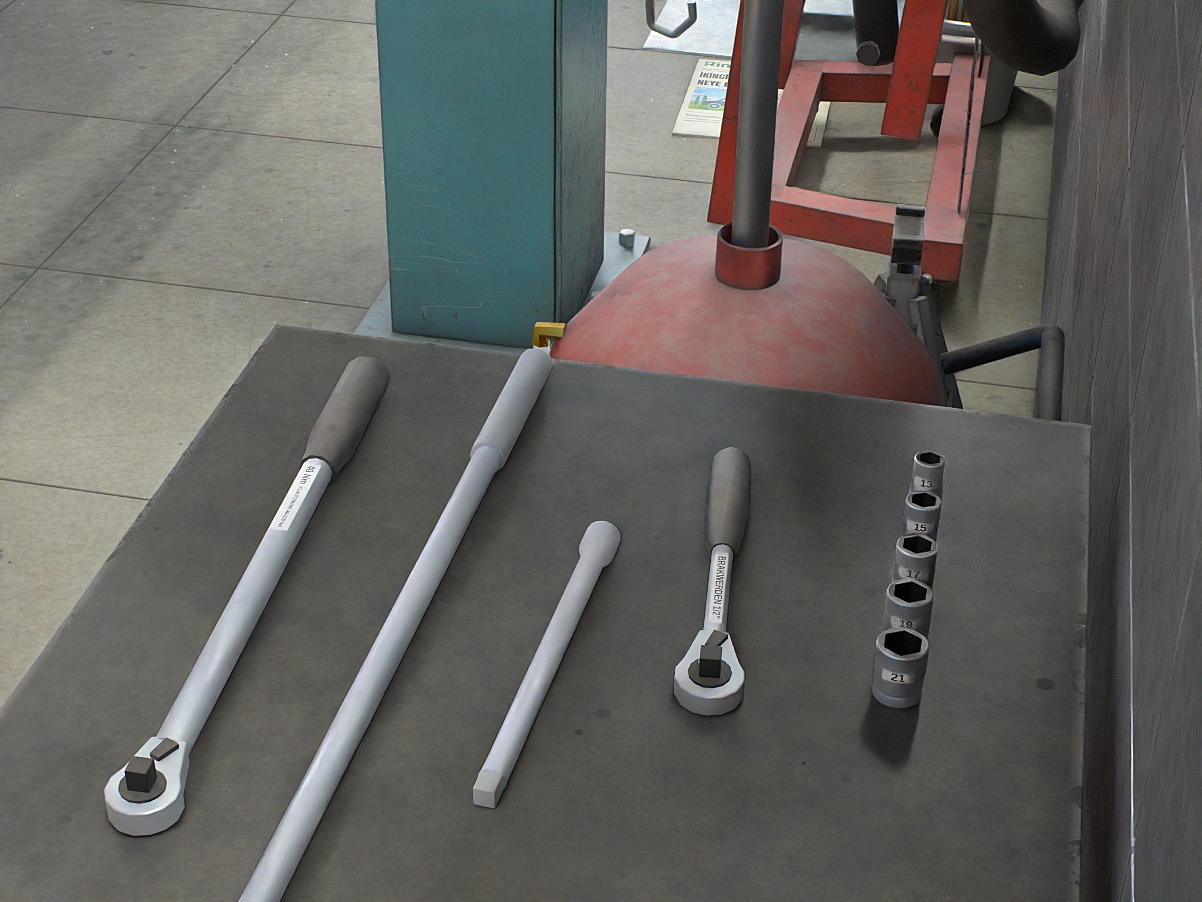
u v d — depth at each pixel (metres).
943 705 1.179
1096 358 1.797
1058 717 1.172
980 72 3.727
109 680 1.187
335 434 1.362
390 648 1.185
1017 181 3.740
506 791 1.113
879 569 1.290
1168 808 0.903
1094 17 2.779
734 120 3.214
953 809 1.106
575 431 1.421
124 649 1.211
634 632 1.232
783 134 3.523
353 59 4.180
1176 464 1.052
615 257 3.434
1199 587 0.897
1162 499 1.098
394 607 1.221
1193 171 1.163
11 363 3.139
